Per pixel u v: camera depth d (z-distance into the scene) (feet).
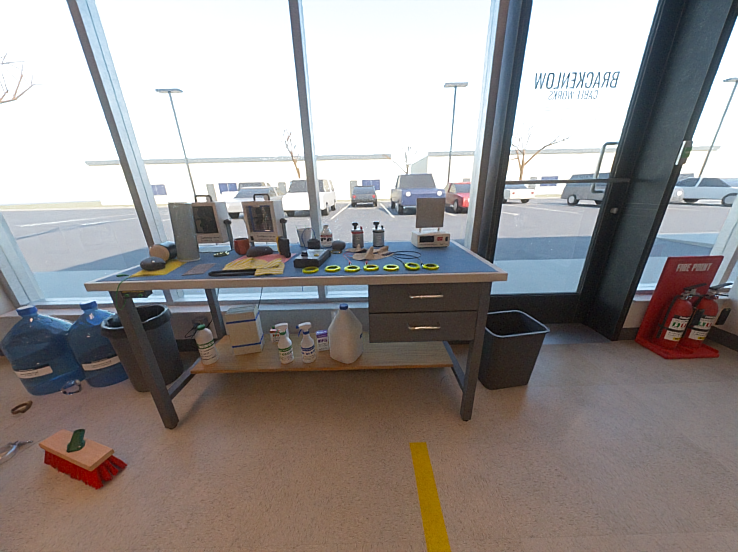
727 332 5.340
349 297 5.524
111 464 3.135
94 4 4.028
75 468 3.114
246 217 3.965
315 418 3.904
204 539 2.565
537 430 3.631
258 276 2.879
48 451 3.180
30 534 2.629
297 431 3.699
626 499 2.812
